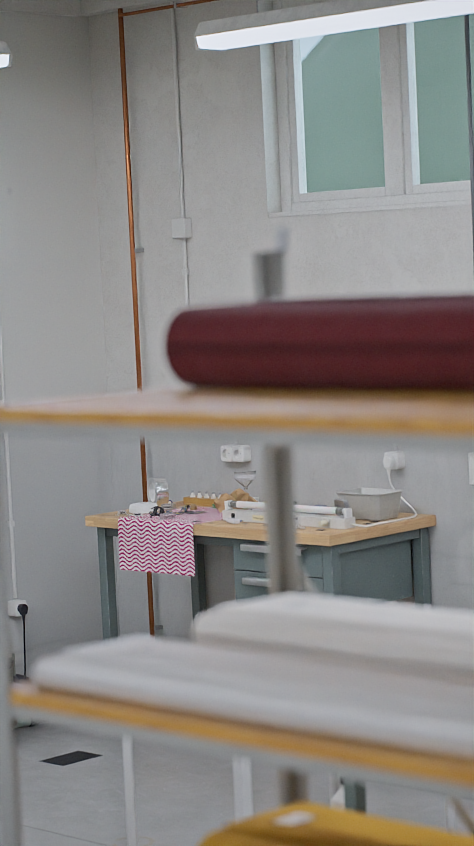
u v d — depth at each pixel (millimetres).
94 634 9004
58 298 8815
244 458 8428
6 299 8615
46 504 8794
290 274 8213
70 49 8831
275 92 8284
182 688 2611
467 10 6479
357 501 7746
